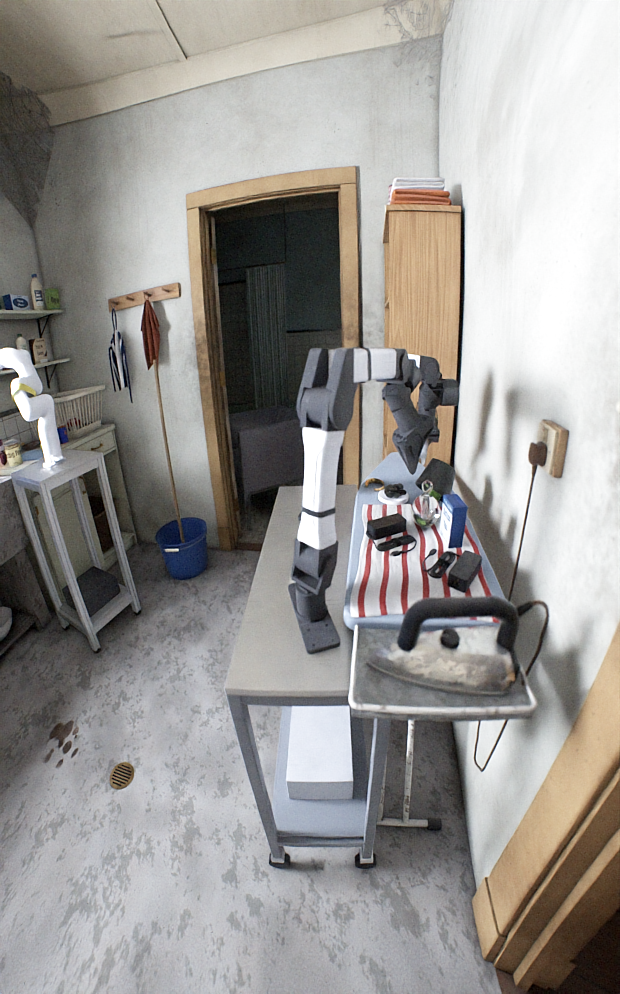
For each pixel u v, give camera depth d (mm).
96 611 1736
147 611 1992
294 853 937
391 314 1356
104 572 1892
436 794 1076
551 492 653
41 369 2157
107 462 2455
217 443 2291
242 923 774
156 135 1648
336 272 3998
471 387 1250
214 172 1703
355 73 1427
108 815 993
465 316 1291
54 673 1523
